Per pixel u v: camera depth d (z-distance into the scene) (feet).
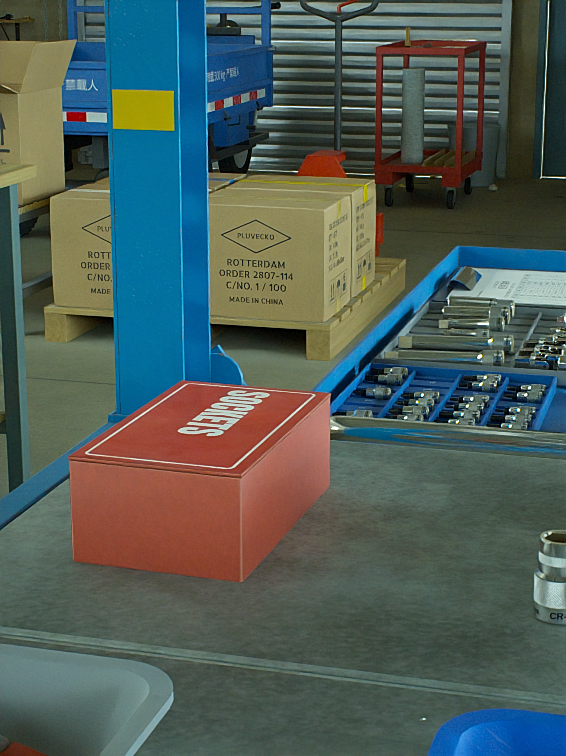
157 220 3.171
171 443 2.539
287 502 2.632
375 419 4.107
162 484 2.434
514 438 3.990
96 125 21.174
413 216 25.772
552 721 1.785
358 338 17.415
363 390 4.956
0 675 1.954
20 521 2.703
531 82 29.787
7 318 11.703
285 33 30.662
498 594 2.392
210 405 2.757
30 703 1.938
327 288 16.401
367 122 30.622
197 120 3.273
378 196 27.968
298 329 17.831
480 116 27.949
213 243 16.507
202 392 2.840
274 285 16.437
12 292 11.637
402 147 27.265
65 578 2.453
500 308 5.940
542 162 30.308
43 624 2.280
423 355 5.326
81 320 17.546
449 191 26.400
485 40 29.638
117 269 3.223
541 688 2.083
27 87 17.066
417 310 6.290
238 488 2.395
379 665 2.148
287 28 30.645
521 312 6.120
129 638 2.236
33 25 32.265
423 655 2.179
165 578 2.453
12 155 17.138
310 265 16.273
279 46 30.731
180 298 3.200
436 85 30.094
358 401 4.913
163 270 3.195
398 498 2.820
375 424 4.091
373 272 18.531
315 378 15.741
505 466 3.000
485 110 29.953
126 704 1.898
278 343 17.176
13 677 1.949
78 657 1.948
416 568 2.495
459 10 29.630
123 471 2.450
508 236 23.899
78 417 14.387
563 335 5.667
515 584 2.431
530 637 2.240
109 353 16.740
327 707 2.027
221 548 2.430
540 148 30.029
